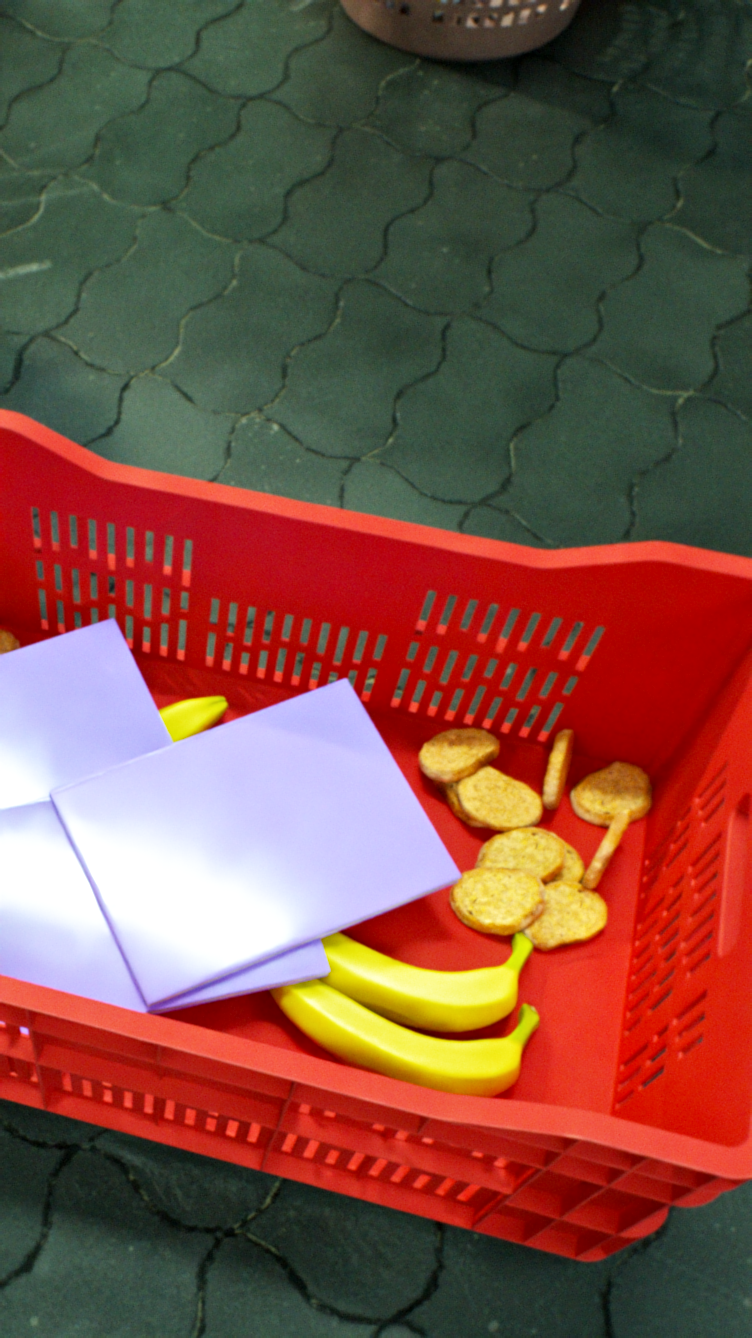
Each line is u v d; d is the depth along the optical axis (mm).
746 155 1239
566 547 1006
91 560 861
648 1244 751
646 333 1121
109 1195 768
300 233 1192
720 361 1103
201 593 858
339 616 839
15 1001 625
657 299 1142
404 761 895
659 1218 675
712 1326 728
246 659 957
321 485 1040
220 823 802
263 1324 732
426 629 826
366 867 790
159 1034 616
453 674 857
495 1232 741
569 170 1231
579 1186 654
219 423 1075
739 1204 761
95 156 1251
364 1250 751
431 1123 624
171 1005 768
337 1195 766
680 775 819
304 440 1065
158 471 1050
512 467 1047
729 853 692
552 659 817
